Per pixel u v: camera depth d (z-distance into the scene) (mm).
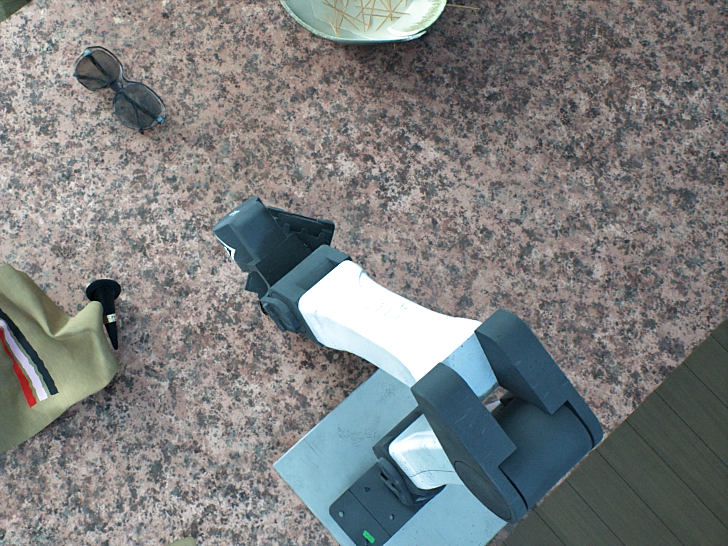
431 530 976
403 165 1122
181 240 1091
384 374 1028
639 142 1132
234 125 1139
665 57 1169
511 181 1115
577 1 1195
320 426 1010
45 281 1075
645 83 1158
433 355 620
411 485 863
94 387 1013
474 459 590
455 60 1168
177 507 995
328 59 1168
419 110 1145
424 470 811
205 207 1104
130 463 1010
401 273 1079
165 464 1009
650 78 1160
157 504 996
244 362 1045
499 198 1108
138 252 1086
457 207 1105
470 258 1084
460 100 1150
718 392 1801
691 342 1053
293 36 1178
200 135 1134
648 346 1051
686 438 1773
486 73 1162
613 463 1758
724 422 1782
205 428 1022
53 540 984
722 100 1150
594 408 1029
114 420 1024
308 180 1116
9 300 1026
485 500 634
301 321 784
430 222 1099
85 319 1006
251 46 1174
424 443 765
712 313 1064
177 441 1017
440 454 737
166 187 1113
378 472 985
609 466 1756
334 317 723
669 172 1119
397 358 651
